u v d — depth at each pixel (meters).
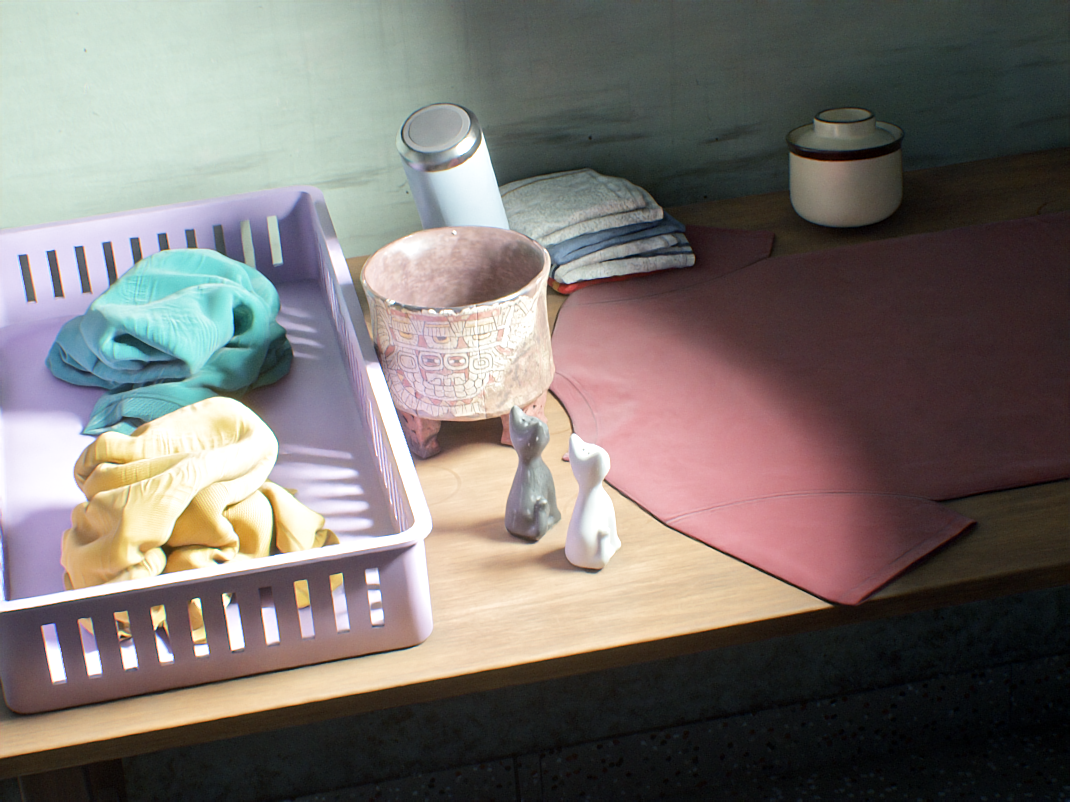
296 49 2.552
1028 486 2.156
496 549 2.128
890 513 2.125
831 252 2.566
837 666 3.068
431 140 2.315
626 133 2.672
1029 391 2.289
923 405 2.281
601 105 2.651
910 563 2.053
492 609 2.049
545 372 2.251
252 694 1.969
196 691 1.978
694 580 2.066
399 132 2.335
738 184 2.729
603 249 2.528
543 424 2.104
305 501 2.208
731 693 3.054
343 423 2.325
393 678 1.975
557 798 3.063
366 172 2.631
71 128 2.541
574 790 3.063
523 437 2.095
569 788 3.060
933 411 2.270
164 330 2.300
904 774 3.098
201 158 2.586
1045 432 2.224
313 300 2.551
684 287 2.521
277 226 2.639
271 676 1.989
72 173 2.564
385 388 2.169
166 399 2.318
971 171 2.725
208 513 2.040
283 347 2.446
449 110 2.337
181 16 2.510
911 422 2.255
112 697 1.972
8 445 2.333
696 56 2.647
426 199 2.350
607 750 3.044
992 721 3.149
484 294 2.326
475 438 2.295
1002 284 2.478
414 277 2.306
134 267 2.389
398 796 3.011
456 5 2.565
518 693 2.988
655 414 2.300
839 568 2.057
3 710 1.974
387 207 2.655
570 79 2.629
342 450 2.281
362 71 2.578
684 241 2.566
